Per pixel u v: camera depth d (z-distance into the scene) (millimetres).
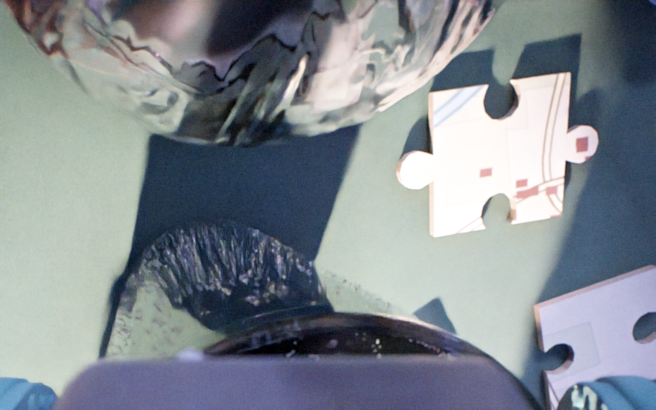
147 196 240
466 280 268
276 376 50
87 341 258
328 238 254
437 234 255
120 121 230
